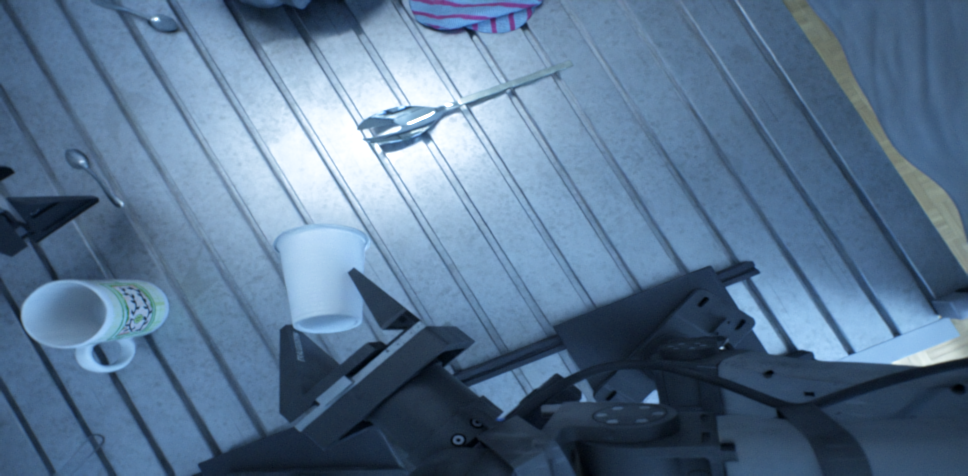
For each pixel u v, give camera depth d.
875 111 0.615
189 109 0.616
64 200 0.524
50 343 0.510
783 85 0.621
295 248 0.386
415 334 0.298
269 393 0.600
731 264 0.609
